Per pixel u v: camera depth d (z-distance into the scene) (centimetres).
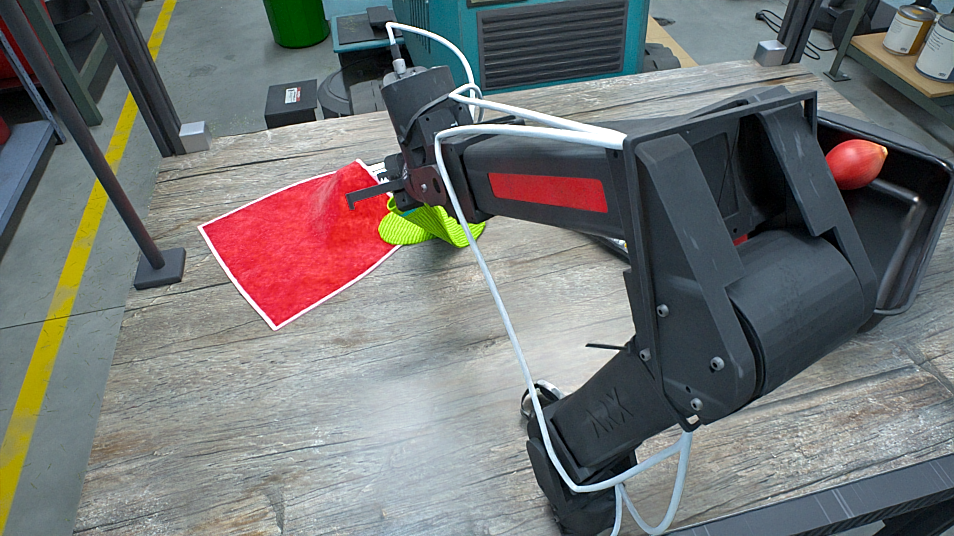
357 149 96.5
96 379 152.8
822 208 23.5
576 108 102.7
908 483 55.2
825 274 23.0
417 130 47.9
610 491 49.9
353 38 181.4
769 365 21.7
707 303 21.2
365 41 179.4
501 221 82.9
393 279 76.0
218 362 67.9
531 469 57.7
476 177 39.4
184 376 66.7
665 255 22.2
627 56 122.2
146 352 69.3
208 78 264.8
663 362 25.2
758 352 21.8
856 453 57.2
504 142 36.4
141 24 311.3
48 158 225.8
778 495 54.8
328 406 63.4
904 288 64.3
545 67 119.4
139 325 72.2
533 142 32.7
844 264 23.4
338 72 207.5
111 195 67.9
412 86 46.9
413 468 58.2
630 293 25.4
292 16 268.6
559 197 31.0
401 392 64.3
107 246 188.7
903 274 69.0
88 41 252.5
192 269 78.7
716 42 270.6
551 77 121.3
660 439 59.3
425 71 46.8
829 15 269.5
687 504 54.6
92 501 56.8
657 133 20.8
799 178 23.3
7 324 167.1
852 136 84.6
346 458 59.2
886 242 77.2
